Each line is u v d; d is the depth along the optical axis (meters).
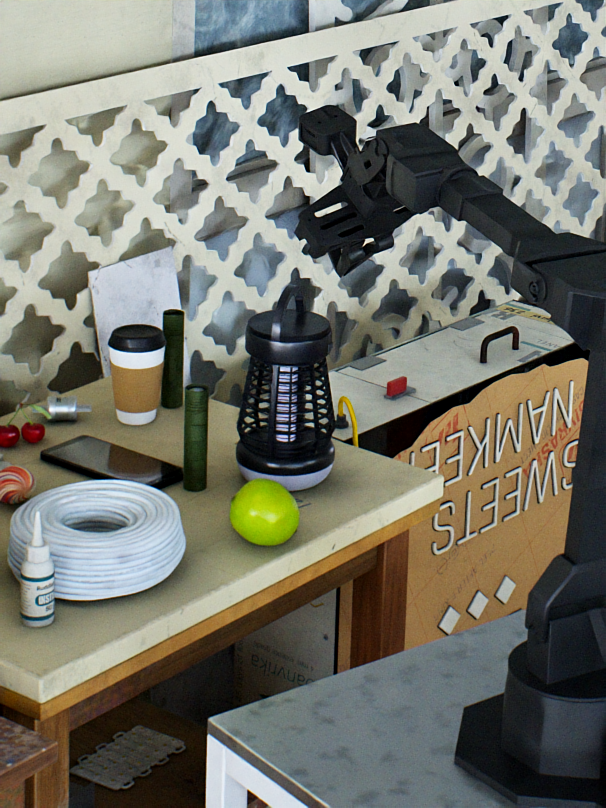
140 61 3.144
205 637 2.400
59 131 2.981
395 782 2.067
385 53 3.565
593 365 2.022
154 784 2.725
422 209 2.204
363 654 2.664
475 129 3.661
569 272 2.032
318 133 2.354
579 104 4.070
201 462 2.567
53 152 3.039
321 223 2.331
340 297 3.420
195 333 3.186
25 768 2.060
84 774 2.731
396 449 2.922
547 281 2.026
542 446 3.183
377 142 2.277
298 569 2.452
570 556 2.076
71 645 2.221
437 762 2.103
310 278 3.372
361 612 2.655
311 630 2.918
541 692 2.067
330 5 3.443
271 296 3.304
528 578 3.213
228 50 3.337
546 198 3.814
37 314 2.965
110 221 3.149
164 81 3.125
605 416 2.031
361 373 3.059
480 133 3.671
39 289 2.964
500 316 3.297
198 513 2.519
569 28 4.059
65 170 3.063
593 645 2.101
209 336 3.405
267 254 3.482
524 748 2.087
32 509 2.378
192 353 3.380
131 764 2.757
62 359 2.998
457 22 3.615
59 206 3.065
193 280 3.355
